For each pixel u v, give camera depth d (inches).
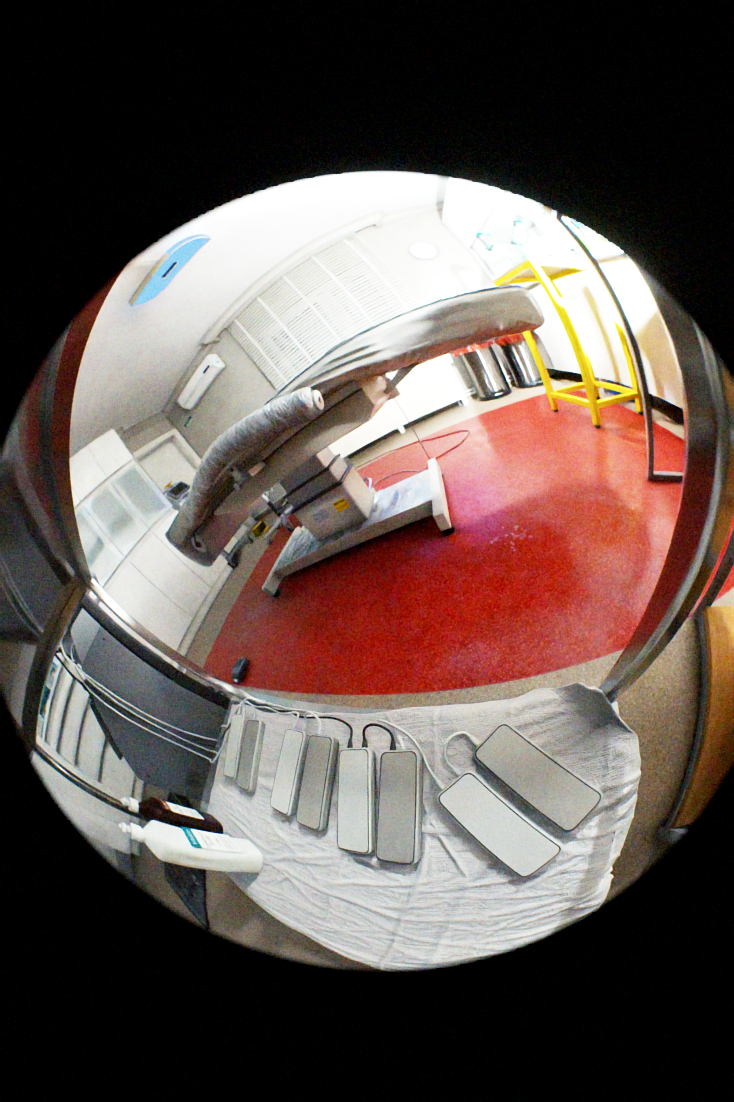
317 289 48.95
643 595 13.60
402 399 81.51
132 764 11.13
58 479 2.42
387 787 9.04
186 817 7.96
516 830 4.90
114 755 25.42
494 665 19.17
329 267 40.58
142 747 13.54
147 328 22.82
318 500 39.82
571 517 23.76
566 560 21.12
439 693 20.19
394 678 23.74
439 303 12.65
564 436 34.43
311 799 9.88
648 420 12.99
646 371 16.06
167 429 90.26
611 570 17.16
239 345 67.00
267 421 19.24
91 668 11.61
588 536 20.91
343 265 41.29
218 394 84.67
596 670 13.42
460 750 9.33
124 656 16.04
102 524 43.64
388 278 45.66
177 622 65.10
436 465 43.47
